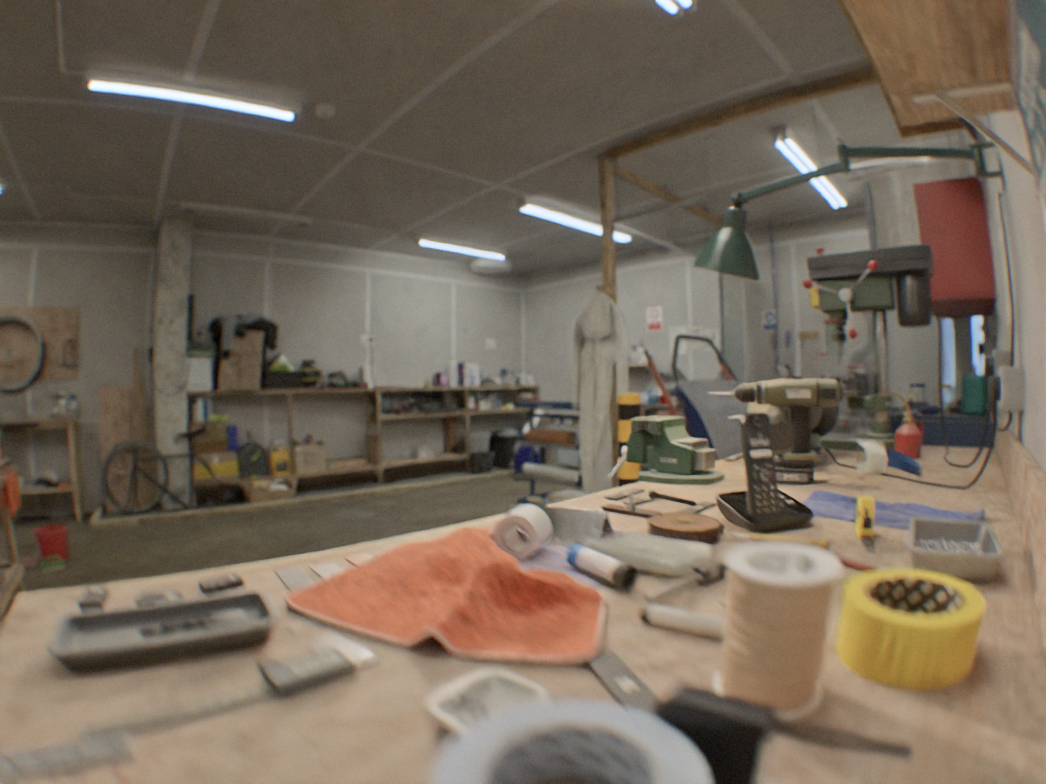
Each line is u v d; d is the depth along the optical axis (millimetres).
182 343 3985
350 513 4252
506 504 4686
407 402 6045
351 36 1891
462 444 6260
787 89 2300
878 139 2681
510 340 7152
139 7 1332
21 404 3147
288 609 433
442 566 508
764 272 4704
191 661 315
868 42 404
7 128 1743
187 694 272
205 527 3542
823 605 269
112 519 3250
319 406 5277
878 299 1370
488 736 221
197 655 325
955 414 1606
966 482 858
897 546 553
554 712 242
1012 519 580
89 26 1312
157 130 2355
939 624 261
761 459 682
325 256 5266
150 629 334
